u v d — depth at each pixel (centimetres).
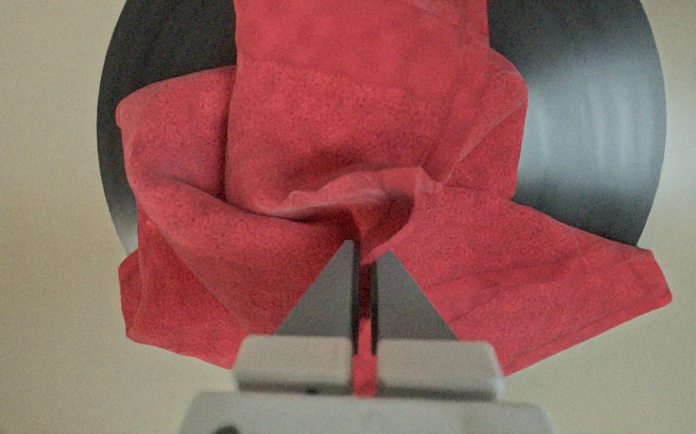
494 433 5.8
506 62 14.2
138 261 20.1
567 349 20.9
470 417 6.1
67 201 20.2
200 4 16.4
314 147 14.1
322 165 13.8
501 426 5.9
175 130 14.6
